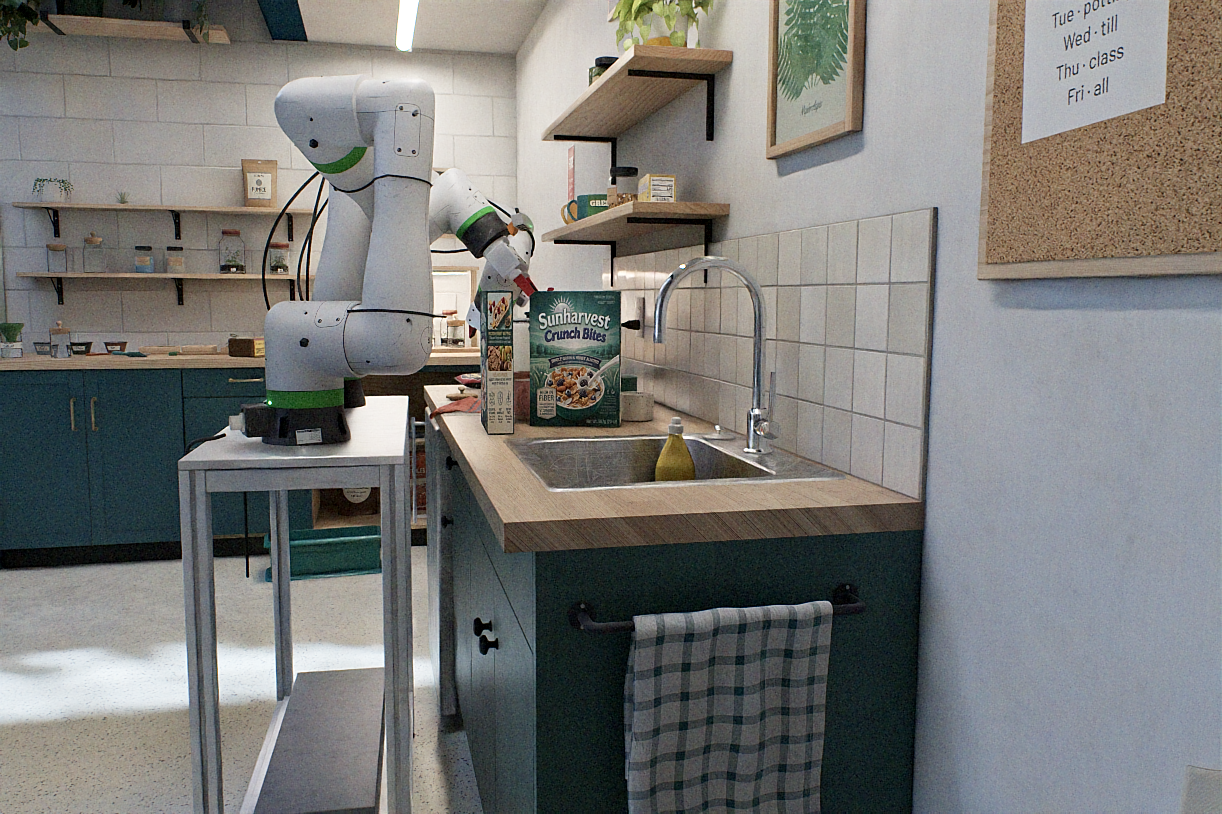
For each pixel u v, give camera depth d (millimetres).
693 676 1247
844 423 1592
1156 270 942
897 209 1435
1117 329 1017
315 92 1695
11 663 3165
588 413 2147
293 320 1693
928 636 1379
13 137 4561
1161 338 960
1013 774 1200
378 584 4050
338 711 2222
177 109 4710
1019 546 1179
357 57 4875
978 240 1246
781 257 1820
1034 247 1112
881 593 1377
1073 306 1080
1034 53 1103
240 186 4814
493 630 1725
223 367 4291
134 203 4712
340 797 1841
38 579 4100
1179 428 941
